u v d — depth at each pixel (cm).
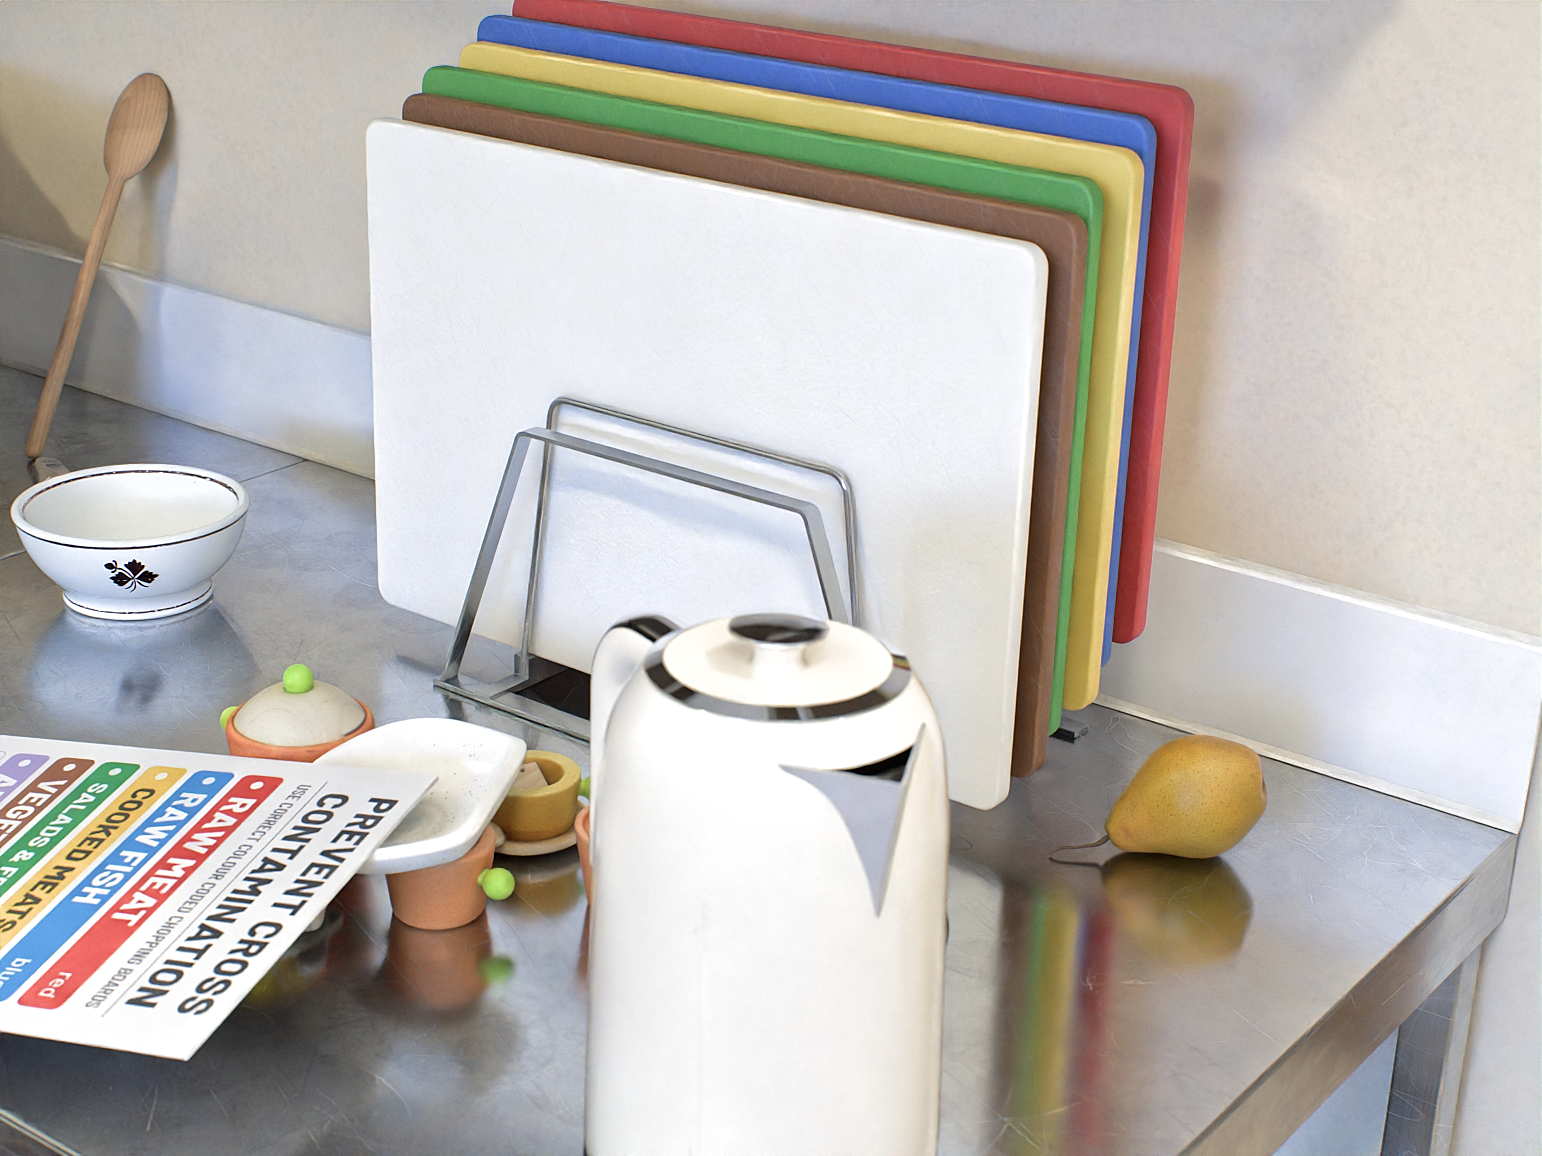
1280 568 136.2
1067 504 124.0
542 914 119.6
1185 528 139.2
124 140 180.3
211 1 175.8
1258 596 136.7
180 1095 104.2
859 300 122.8
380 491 148.3
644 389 133.1
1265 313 132.4
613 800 91.0
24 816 119.5
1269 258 131.4
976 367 119.6
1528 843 131.8
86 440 184.1
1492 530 128.0
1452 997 131.2
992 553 122.2
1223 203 132.1
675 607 136.3
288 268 178.8
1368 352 129.5
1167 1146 102.9
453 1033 109.4
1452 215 124.6
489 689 142.6
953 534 123.3
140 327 189.8
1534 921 132.9
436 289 140.6
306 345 178.7
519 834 124.6
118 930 109.0
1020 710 126.6
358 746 120.9
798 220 123.7
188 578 151.2
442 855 111.7
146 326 189.3
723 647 93.2
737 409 129.6
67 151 190.4
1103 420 123.9
